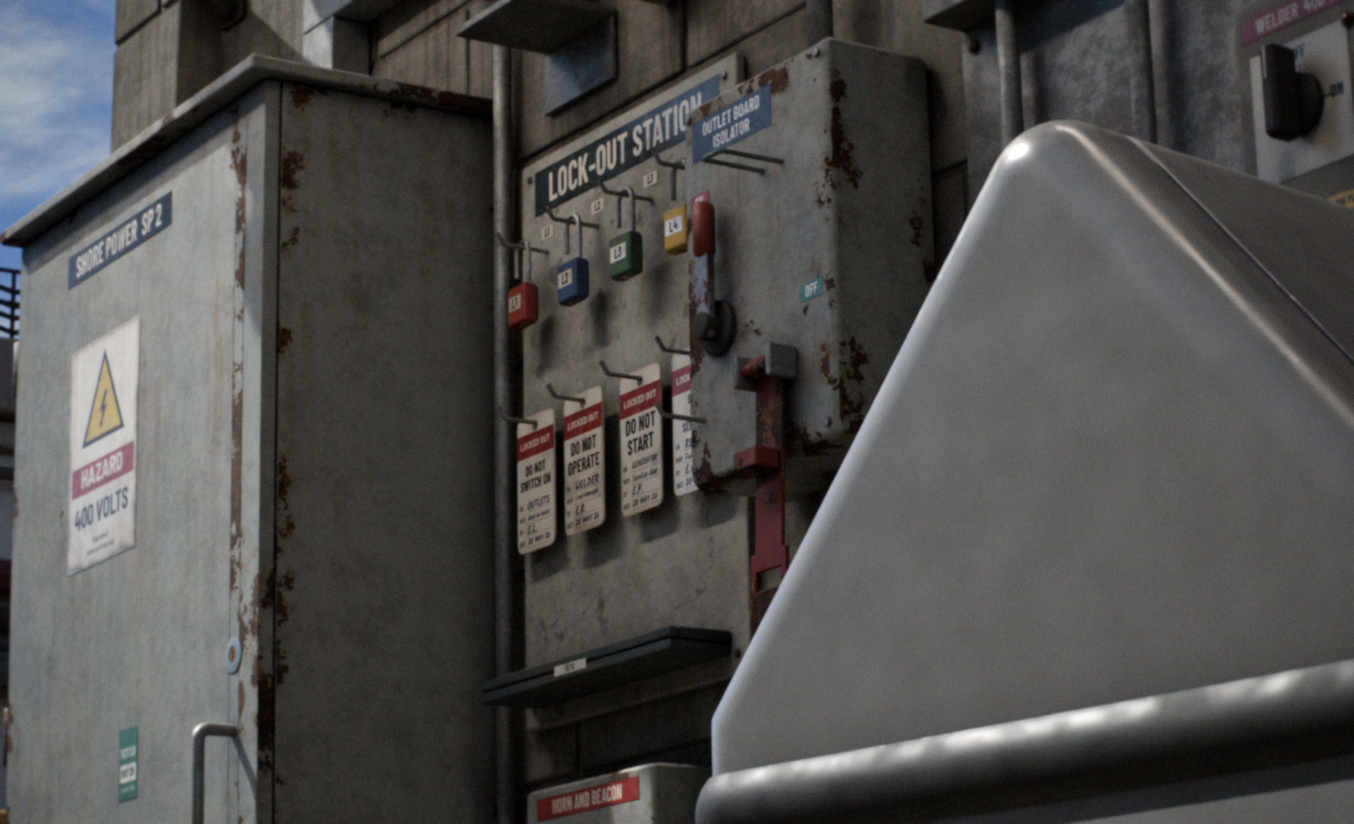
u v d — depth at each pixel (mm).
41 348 3987
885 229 2918
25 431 4000
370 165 3571
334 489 3460
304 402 3463
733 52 3293
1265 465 1079
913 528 1198
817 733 1219
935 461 1194
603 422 3344
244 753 3370
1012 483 1164
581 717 3355
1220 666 1080
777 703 1238
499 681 3357
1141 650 1107
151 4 4431
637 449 3288
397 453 3512
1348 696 1030
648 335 3329
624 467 3305
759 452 2879
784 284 2940
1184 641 1094
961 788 1152
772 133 2985
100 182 3856
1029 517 1155
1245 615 1076
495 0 3238
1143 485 1118
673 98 3341
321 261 3511
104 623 3720
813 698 1224
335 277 3516
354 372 3504
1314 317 1133
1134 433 1124
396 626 3466
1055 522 1146
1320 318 1135
